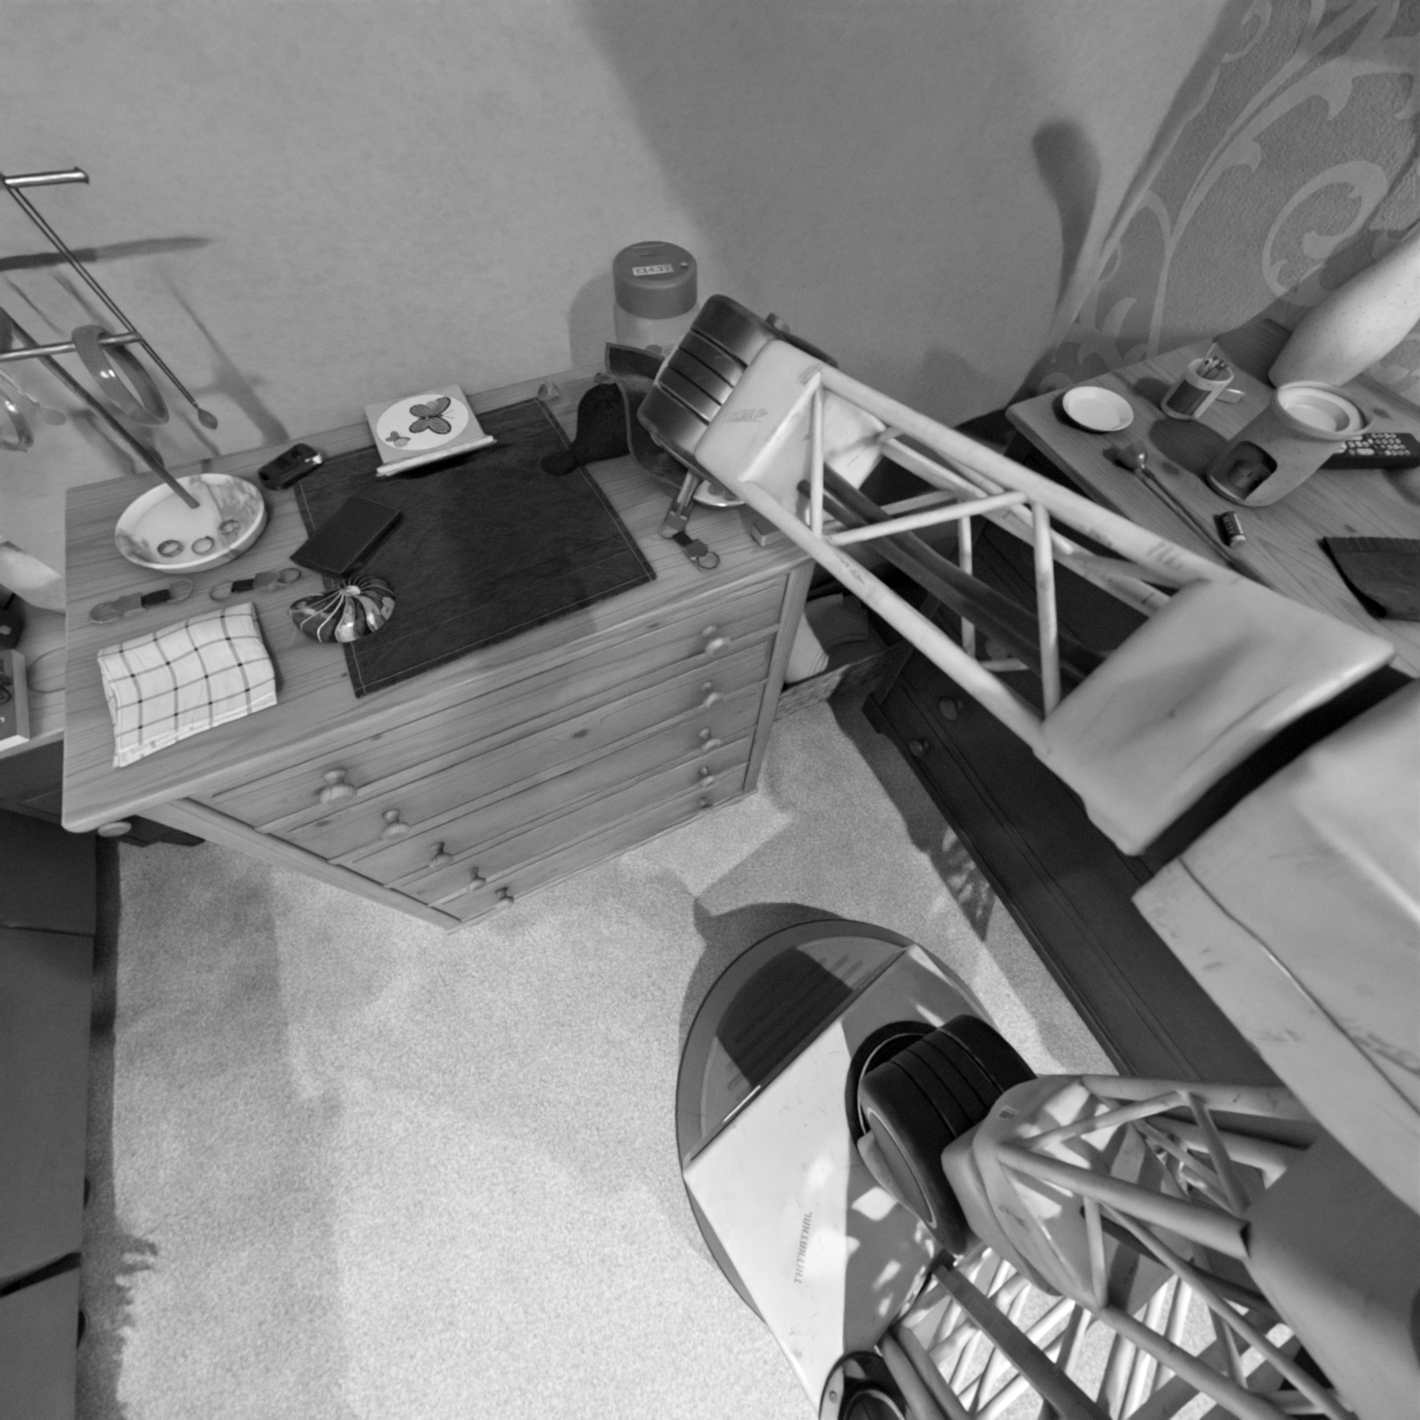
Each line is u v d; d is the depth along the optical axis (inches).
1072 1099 15.47
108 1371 40.81
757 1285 22.65
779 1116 25.09
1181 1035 40.98
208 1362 41.03
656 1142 46.79
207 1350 41.28
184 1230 43.96
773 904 55.64
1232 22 35.78
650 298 26.53
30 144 20.49
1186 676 6.35
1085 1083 15.60
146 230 22.93
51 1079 44.03
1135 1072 46.94
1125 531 7.09
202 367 26.74
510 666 23.84
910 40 28.85
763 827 59.12
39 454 26.93
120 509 27.04
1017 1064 20.61
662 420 13.23
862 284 38.03
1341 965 5.47
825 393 10.92
